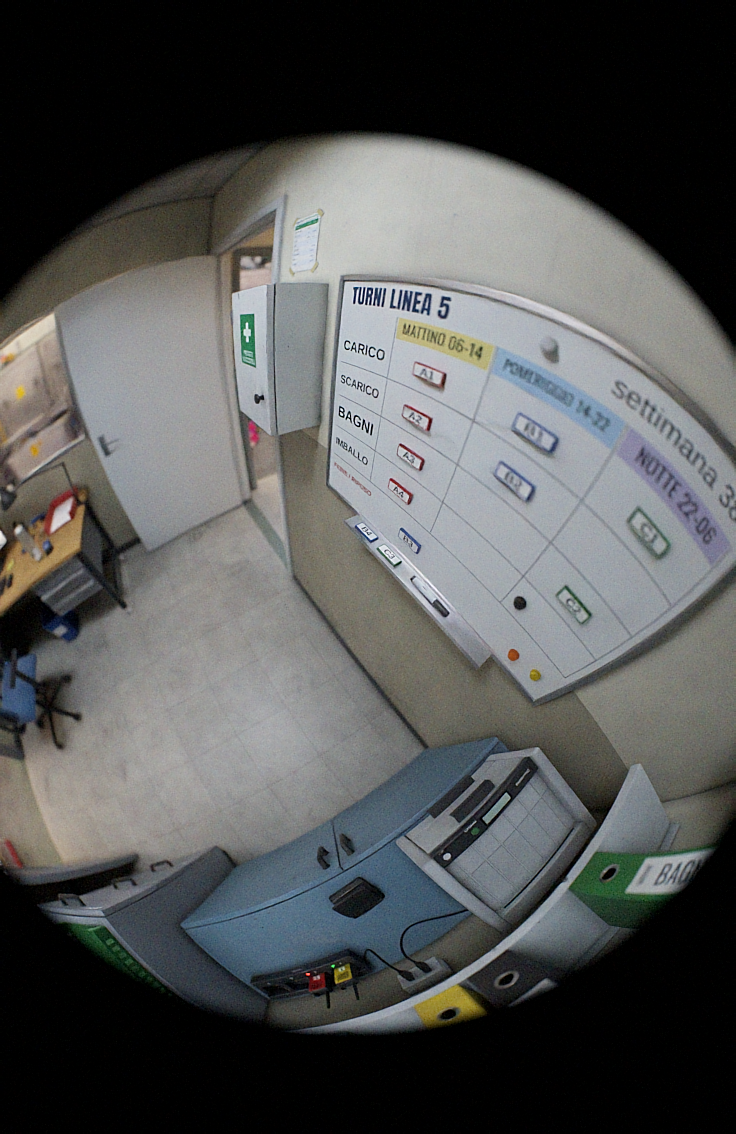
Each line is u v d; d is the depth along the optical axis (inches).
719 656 5.72
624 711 13.73
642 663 11.86
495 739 28.41
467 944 9.49
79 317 17.73
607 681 14.96
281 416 28.13
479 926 11.70
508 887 12.12
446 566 25.78
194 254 24.94
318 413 30.70
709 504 5.12
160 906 11.25
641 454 7.98
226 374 55.91
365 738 55.37
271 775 48.71
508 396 13.10
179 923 10.58
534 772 18.43
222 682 58.80
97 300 17.78
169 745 48.22
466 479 19.35
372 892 16.58
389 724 57.49
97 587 51.80
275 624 68.59
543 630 18.95
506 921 8.85
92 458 49.04
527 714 24.40
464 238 7.03
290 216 11.88
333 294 18.02
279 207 10.63
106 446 44.45
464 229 6.37
